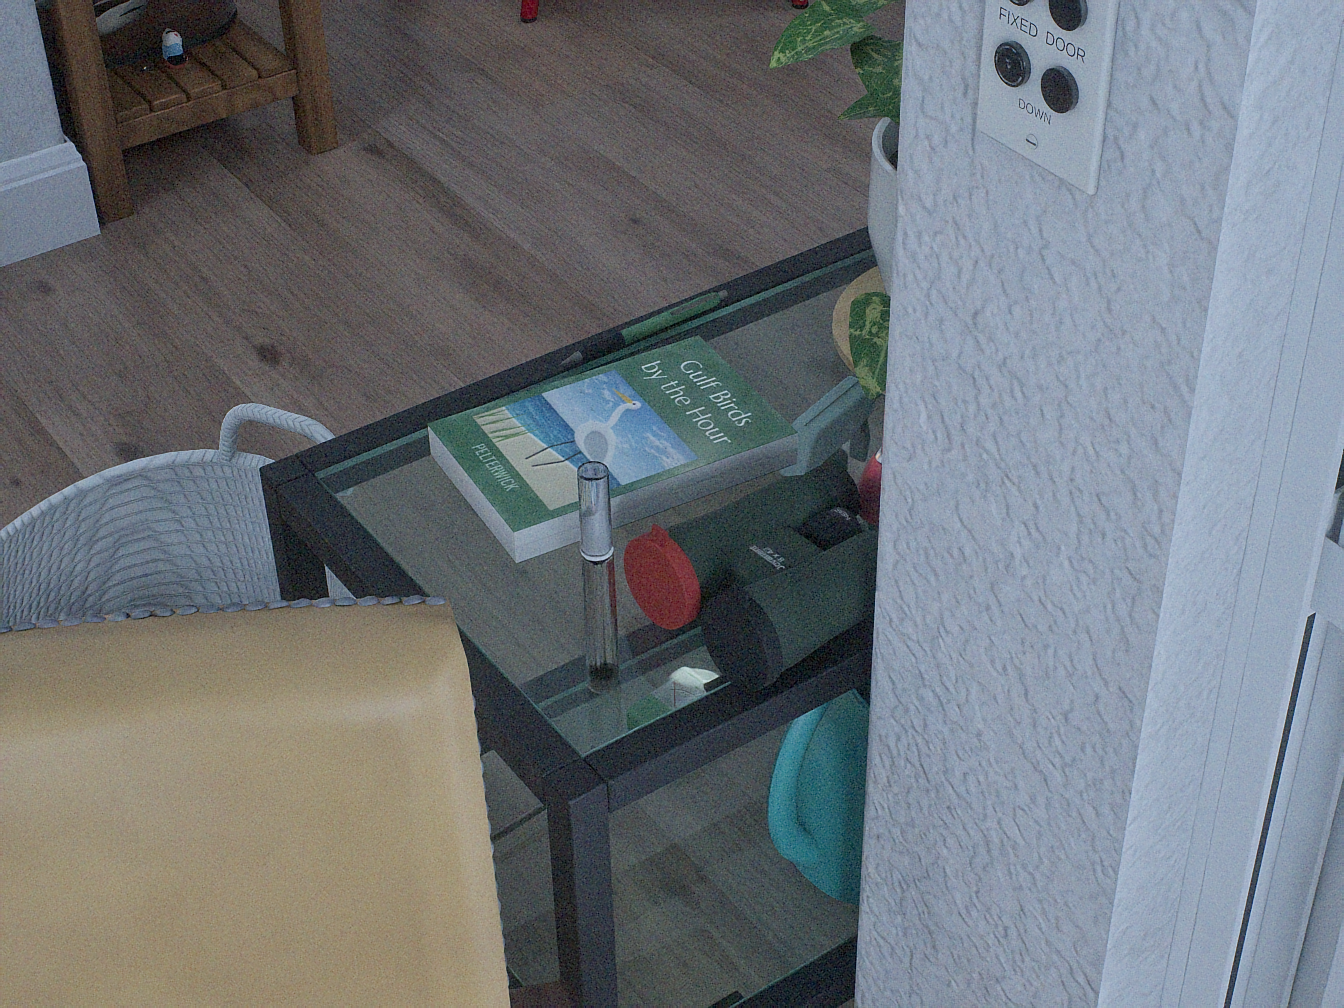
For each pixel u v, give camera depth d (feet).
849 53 11.080
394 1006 3.404
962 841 3.852
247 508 6.272
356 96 10.798
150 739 3.201
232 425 6.115
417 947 3.358
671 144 10.364
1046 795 3.568
